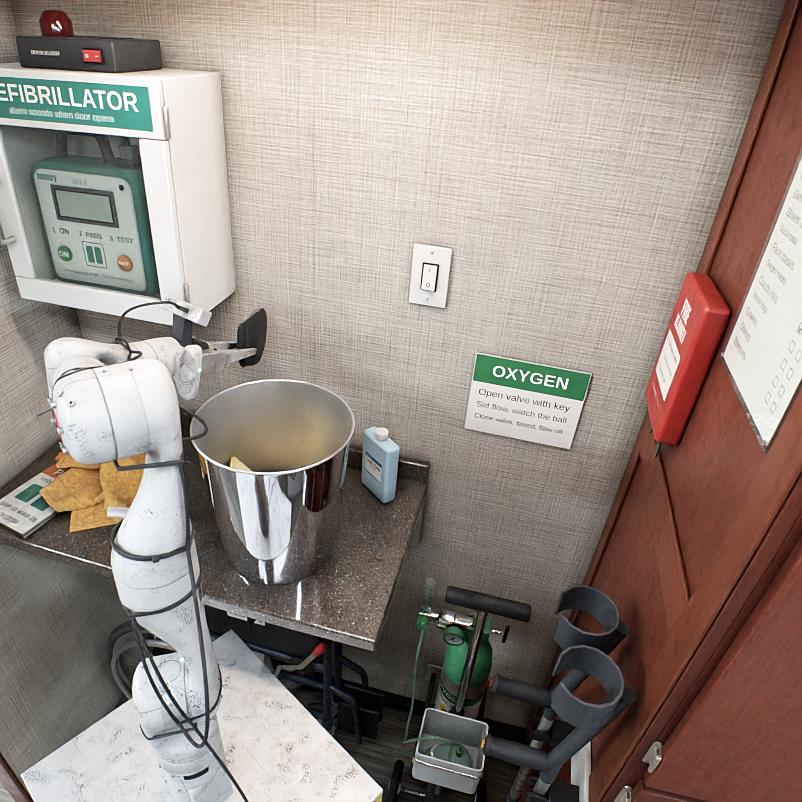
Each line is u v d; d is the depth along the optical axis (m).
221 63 0.956
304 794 0.910
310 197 1.040
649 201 0.909
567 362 1.087
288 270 1.128
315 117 0.966
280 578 1.027
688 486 0.807
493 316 1.075
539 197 0.948
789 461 0.532
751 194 0.769
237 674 1.075
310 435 1.127
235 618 1.421
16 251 1.028
